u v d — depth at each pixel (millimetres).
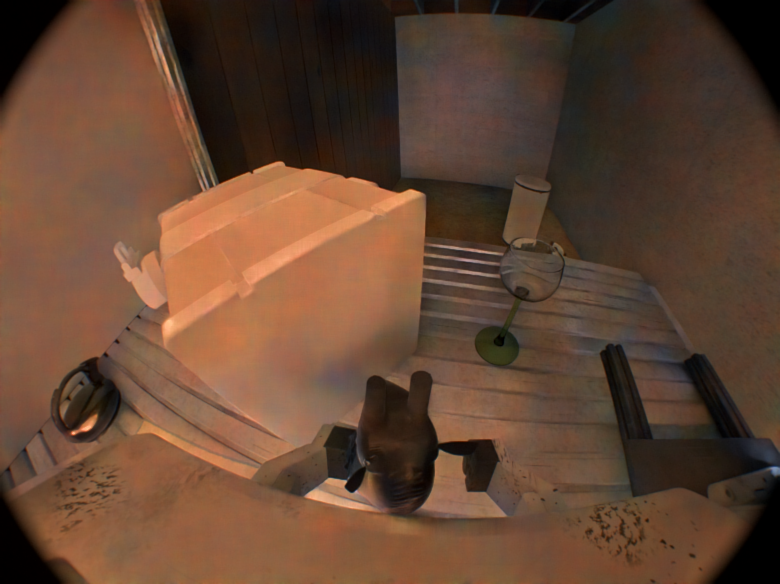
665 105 735
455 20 1733
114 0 188
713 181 557
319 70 1012
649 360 292
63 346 264
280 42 697
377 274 197
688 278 714
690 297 696
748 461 122
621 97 1070
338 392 244
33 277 212
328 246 147
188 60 415
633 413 210
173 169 459
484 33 1760
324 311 172
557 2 1350
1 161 143
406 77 2351
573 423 249
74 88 200
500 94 2213
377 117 2019
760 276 396
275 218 183
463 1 1617
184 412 277
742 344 440
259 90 707
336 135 1390
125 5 207
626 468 188
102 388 252
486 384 304
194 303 109
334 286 168
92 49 198
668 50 620
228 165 699
